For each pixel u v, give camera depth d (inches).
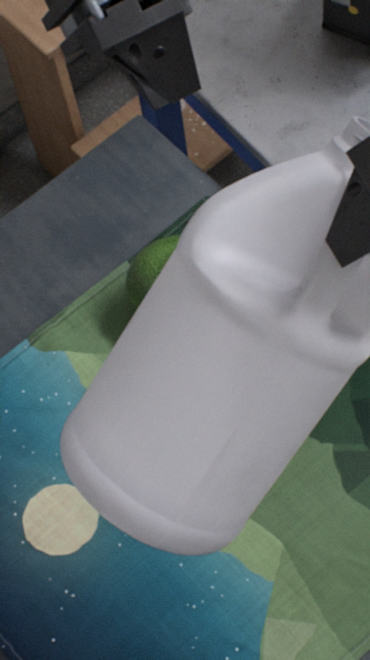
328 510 38.10
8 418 40.33
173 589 37.38
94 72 91.54
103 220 43.50
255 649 36.38
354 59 51.87
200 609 37.04
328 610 36.70
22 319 42.00
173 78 24.02
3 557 38.24
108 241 43.10
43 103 78.38
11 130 89.34
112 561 37.89
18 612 37.39
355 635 36.30
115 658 36.58
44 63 72.90
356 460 38.76
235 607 36.98
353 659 35.98
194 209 43.36
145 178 44.15
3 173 89.08
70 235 43.33
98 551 38.08
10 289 42.55
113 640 36.82
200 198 43.59
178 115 59.39
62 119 77.40
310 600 36.88
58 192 44.18
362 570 37.20
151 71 23.71
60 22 25.82
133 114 78.42
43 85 75.89
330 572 37.23
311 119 50.68
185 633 36.75
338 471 38.64
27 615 37.36
